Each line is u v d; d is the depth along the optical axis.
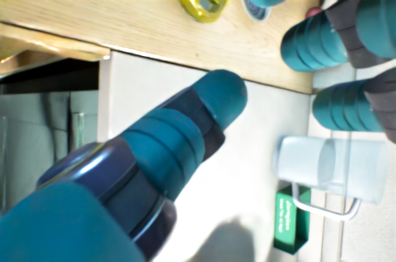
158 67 0.350
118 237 0.057
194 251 0.429
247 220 0.538
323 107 0.131
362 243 0.651
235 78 0.137
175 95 0.124
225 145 0.467
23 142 0.687
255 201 0.555
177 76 0.375
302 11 0.650
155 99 0.350
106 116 0.312
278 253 0.654
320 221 0.706
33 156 0.623
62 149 0.469
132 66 0.322
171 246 0.391
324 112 0.131
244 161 0.514
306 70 0.127
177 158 0.095
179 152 0.096
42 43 0.251
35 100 0.584
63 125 0.465
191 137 0.104
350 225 0.670
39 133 0.590
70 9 0.267
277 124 0.600
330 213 0.498
